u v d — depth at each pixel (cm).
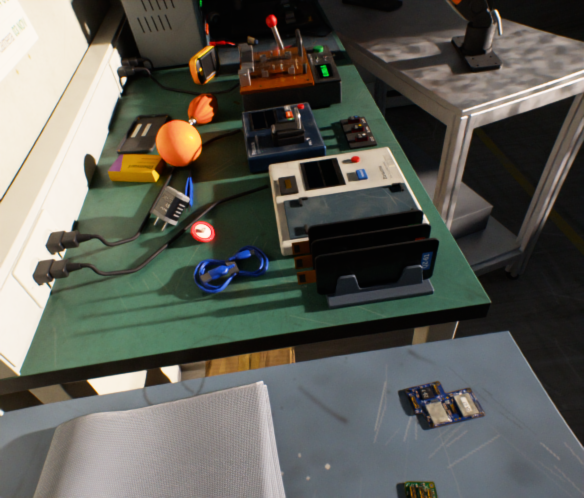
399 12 136.7
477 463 39.5
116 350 51.7
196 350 51.3
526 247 137.7
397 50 116.4
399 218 53.3
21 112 69.5
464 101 93.7
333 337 53.0
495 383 44.6
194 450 41.9
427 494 38.0
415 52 114.3
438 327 57.8
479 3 99.3
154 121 92.2
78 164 73.4
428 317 52.3
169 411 45.1
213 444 42.0
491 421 42.0
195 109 85.7
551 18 303.8
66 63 88.8
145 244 64.7
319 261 49.4
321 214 61.6
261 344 52.1
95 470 40.2
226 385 47.1
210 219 67.6
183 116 93.0
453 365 46.4
